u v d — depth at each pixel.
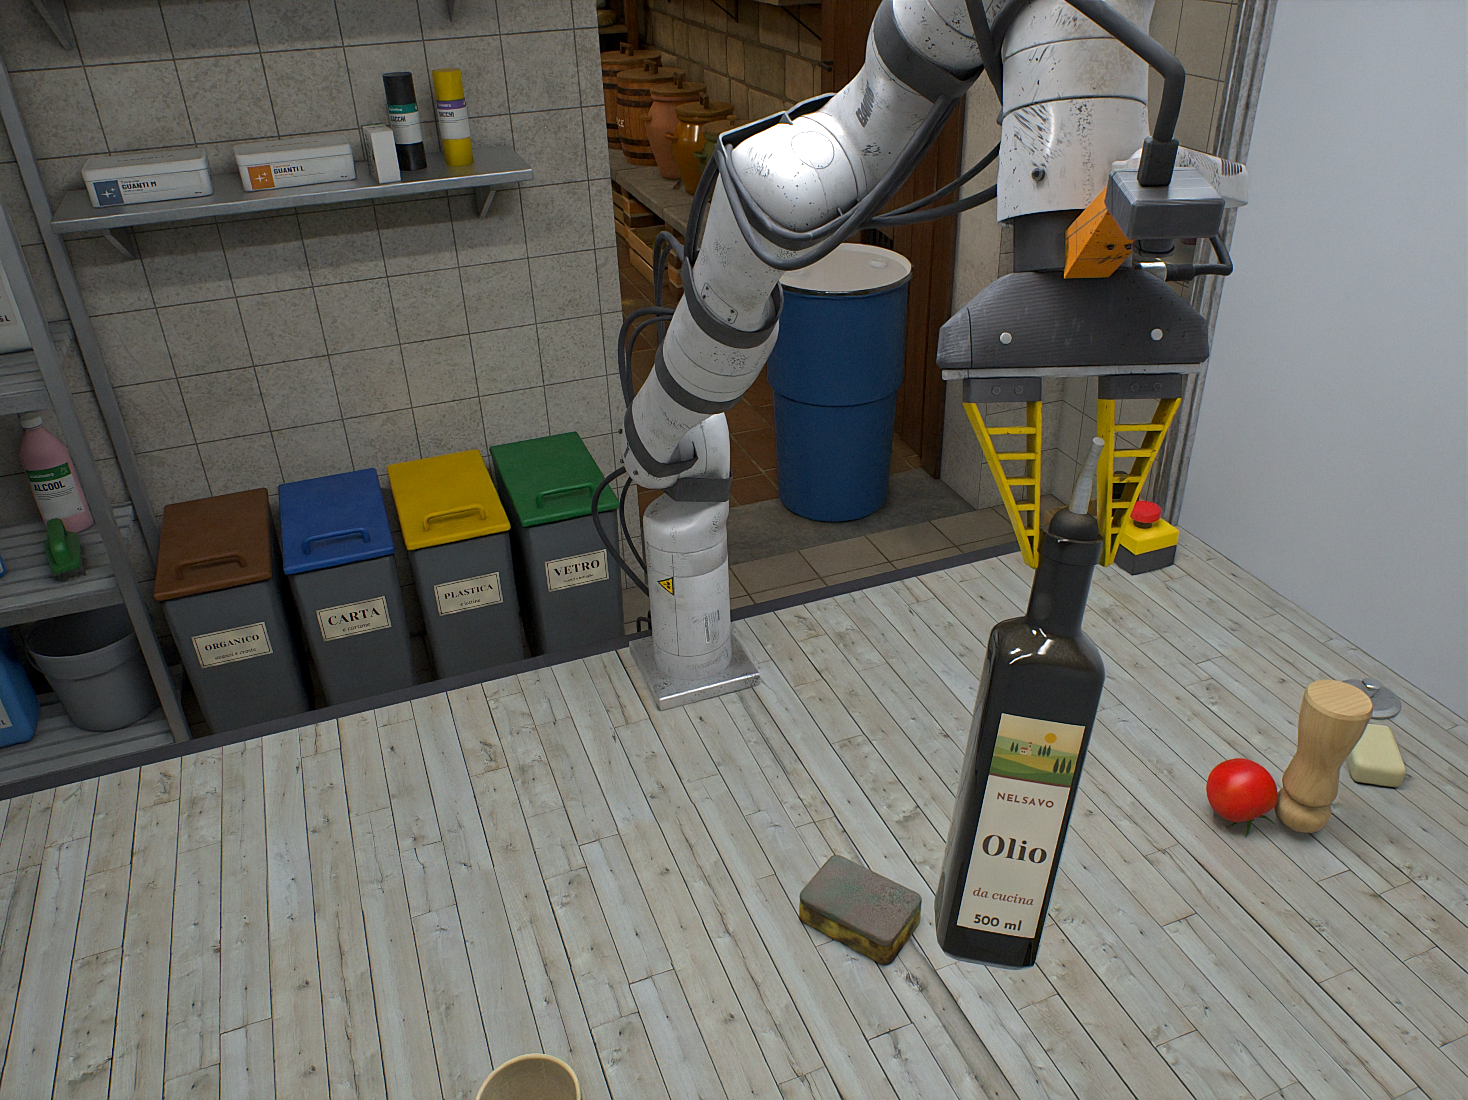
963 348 0.576
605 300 2.611
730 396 1.036
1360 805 1.146
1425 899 1.042
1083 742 0.600
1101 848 1.106
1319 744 1.045
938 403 3.352
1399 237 1.203
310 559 2.168
